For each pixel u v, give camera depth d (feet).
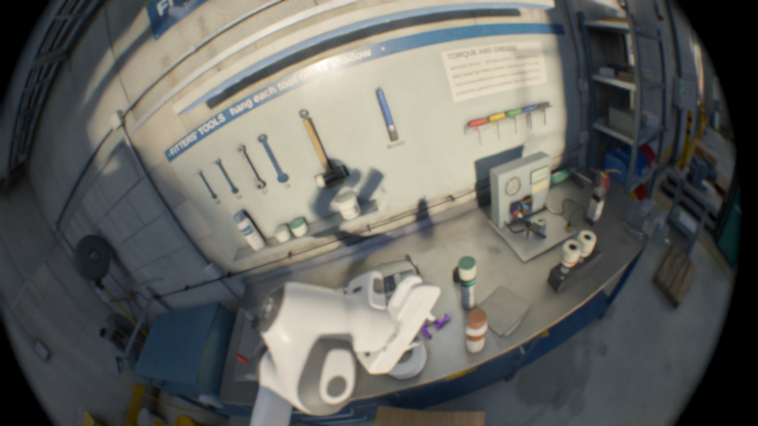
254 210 3.454
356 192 3.509
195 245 3.734
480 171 3.556
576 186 3.266
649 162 2.538
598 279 1.895
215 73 1.864
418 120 3.050
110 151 2.495
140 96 2.186
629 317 2.704
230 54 2.309
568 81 2.773
